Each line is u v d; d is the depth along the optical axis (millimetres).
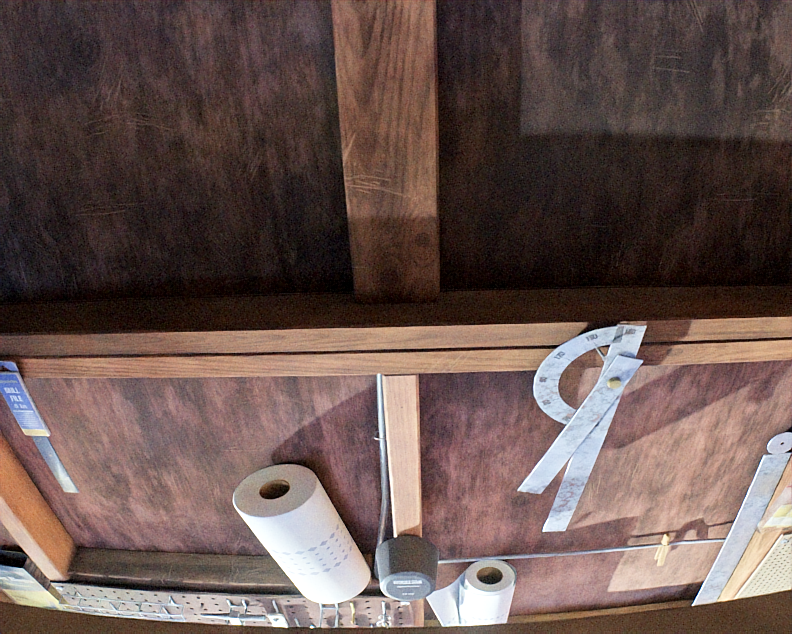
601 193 659
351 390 819
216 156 629
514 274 719
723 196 660
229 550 1041
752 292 710
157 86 581
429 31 524
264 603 988
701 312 665
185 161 631
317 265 709
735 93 588
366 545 1029
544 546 1042
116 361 679
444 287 728
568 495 803
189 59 566
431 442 878
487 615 1028
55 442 880
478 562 1042
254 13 542
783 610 309
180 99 591
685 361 689
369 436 869
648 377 814
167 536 1019
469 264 710
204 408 836
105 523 1001
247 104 597
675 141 622
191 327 661
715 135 617
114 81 575
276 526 807
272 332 659
